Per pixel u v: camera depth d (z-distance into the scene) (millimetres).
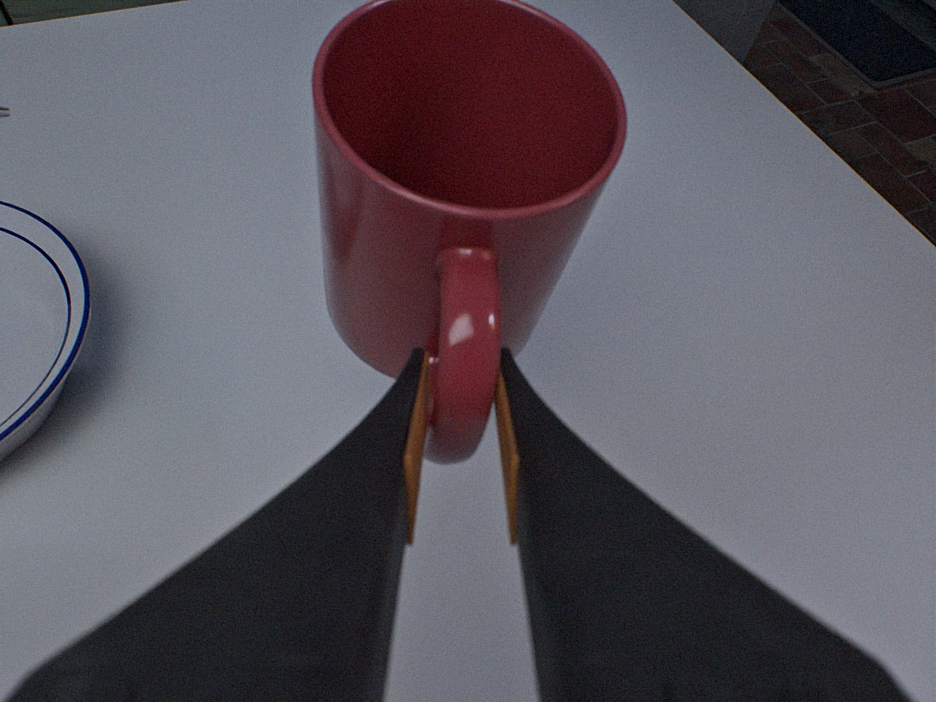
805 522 372
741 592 78
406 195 149
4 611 301
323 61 164
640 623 73
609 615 75
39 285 368
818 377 429
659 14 647
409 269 172
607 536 90
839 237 504
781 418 408
